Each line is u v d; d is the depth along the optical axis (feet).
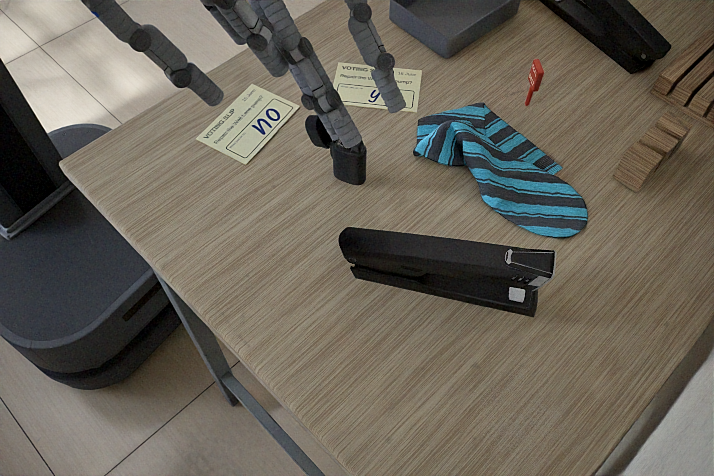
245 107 2.277
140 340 3.999
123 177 2.102
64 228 3.882
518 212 2.019
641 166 1.987
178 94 2.318
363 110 2.277
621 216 2.022
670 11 2.595
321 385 1.708
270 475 3.892
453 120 2.120
